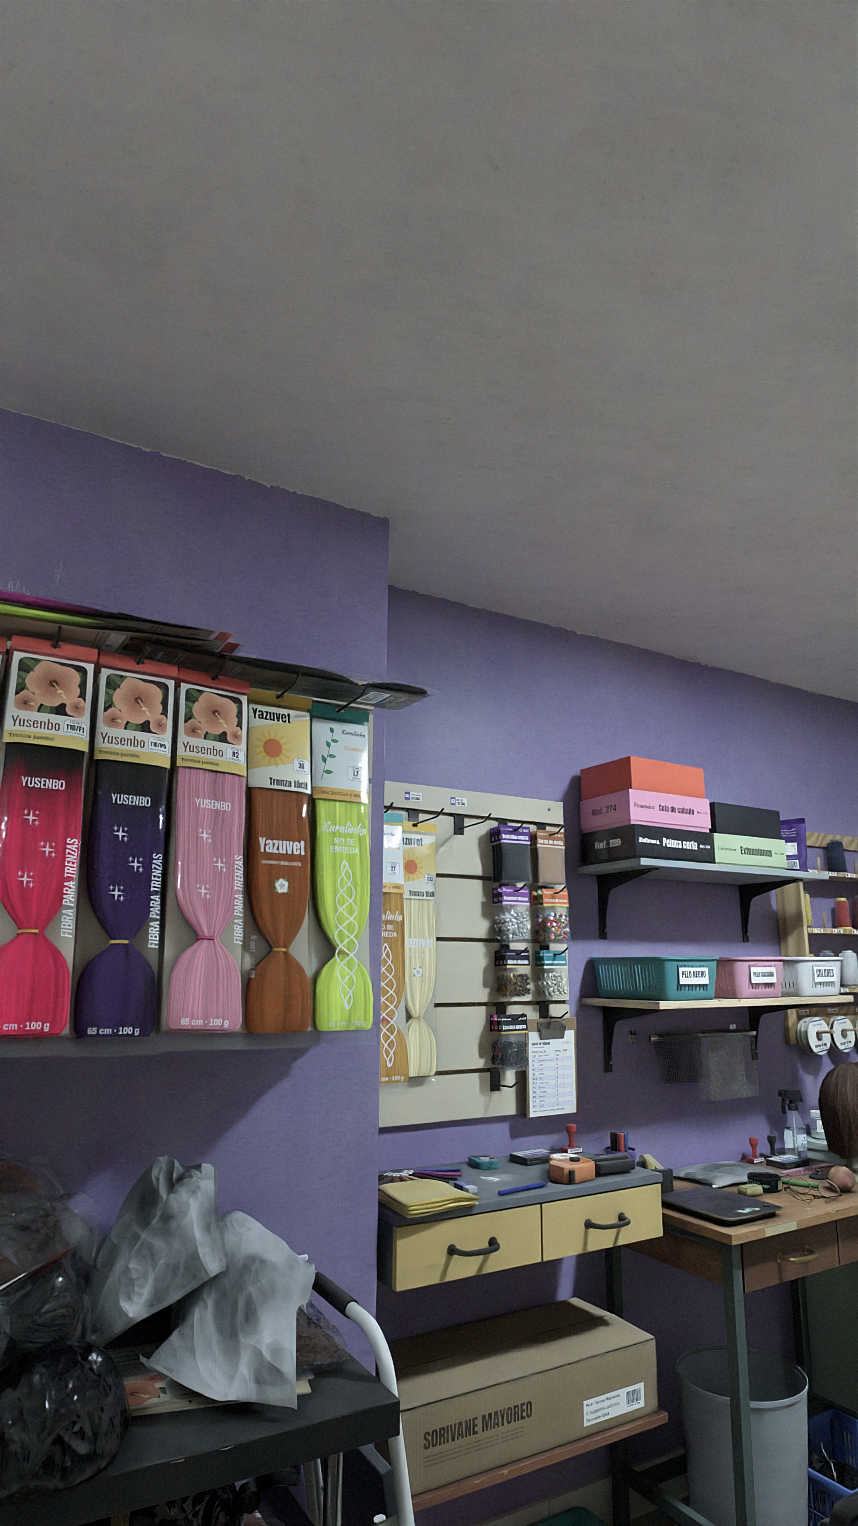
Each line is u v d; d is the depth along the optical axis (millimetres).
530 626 2508
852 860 3059
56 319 1339
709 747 2793
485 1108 2082
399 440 1658
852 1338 2356
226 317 1338
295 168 1081
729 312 1320
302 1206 1527
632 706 2652
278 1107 1544
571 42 924
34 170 1079
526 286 1274
